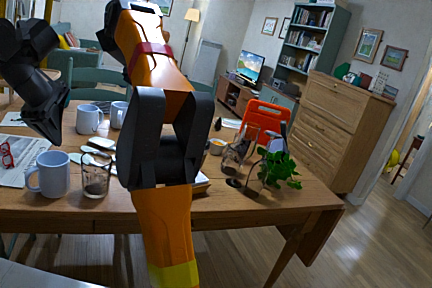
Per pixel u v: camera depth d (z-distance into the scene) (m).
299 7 3.248
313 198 0.947
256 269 1.547
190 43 5.224
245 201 0.816
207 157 1.025
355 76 2.319
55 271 1.141
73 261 1.232
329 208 0.949
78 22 4.676
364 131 2.267
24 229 0.598
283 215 0.943
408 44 2.105
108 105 1.210
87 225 0.666
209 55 4.878
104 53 5.191
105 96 1.472
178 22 5.424
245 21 4.858
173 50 5.705
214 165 0.980
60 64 3.359
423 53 1.975
